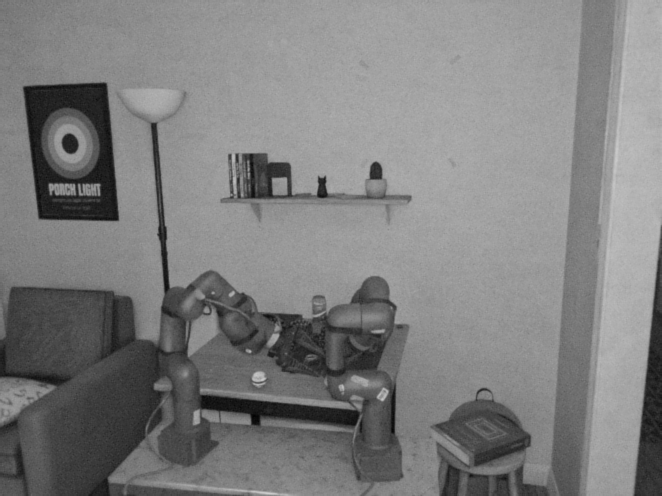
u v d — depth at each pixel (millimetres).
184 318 1487
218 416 2722
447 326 2351
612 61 1553
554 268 2198
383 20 2169
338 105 2278
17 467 1996
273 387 1758
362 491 1379
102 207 2630
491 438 1843
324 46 2244
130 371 2452
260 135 2384
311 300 2479
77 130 2580
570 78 2051
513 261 2232
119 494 1462
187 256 2587
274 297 2521
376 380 1412
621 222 1529
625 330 1583
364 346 1616
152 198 2572
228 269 2549
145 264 2651
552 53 2049
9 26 2575
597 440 1665
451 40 2124
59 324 2473
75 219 2671
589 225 1801
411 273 2344
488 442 1819
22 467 2019
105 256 2697
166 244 2348
